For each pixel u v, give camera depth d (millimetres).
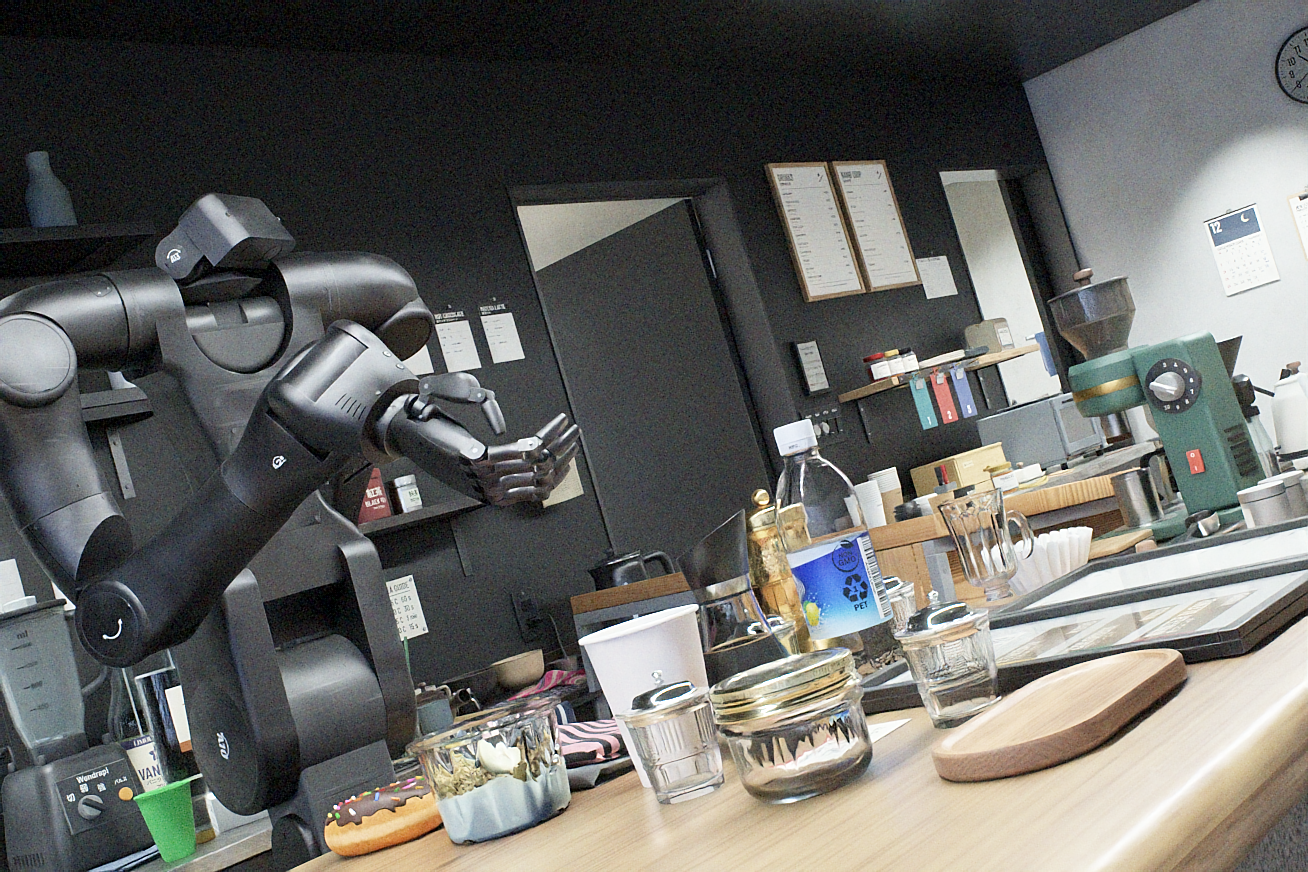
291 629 1643
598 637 1060
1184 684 881
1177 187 5901
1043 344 7680
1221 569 1167
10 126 2947
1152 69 5896
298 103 3476
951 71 5667
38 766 2435
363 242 3512
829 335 4783
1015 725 843
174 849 2258
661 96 4467
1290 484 1734
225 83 3342
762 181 4730
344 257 1720
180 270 1579
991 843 673
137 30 3147
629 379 4882
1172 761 719
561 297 5023
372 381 1272
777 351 4554
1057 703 869
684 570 1159
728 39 4436
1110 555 1948
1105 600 1202
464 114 3856
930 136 5576
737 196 4615
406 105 3718
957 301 5416
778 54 4749
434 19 3584
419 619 3344
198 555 1404
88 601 1439
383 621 1653
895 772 878
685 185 4465
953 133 5709
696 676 1070
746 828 850
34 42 3030
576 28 3945
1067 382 6161
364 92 3630
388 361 1289
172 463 3017
